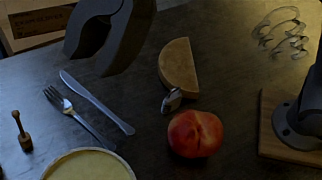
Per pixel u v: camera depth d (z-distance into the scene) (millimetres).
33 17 1428
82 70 815
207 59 869
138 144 746
